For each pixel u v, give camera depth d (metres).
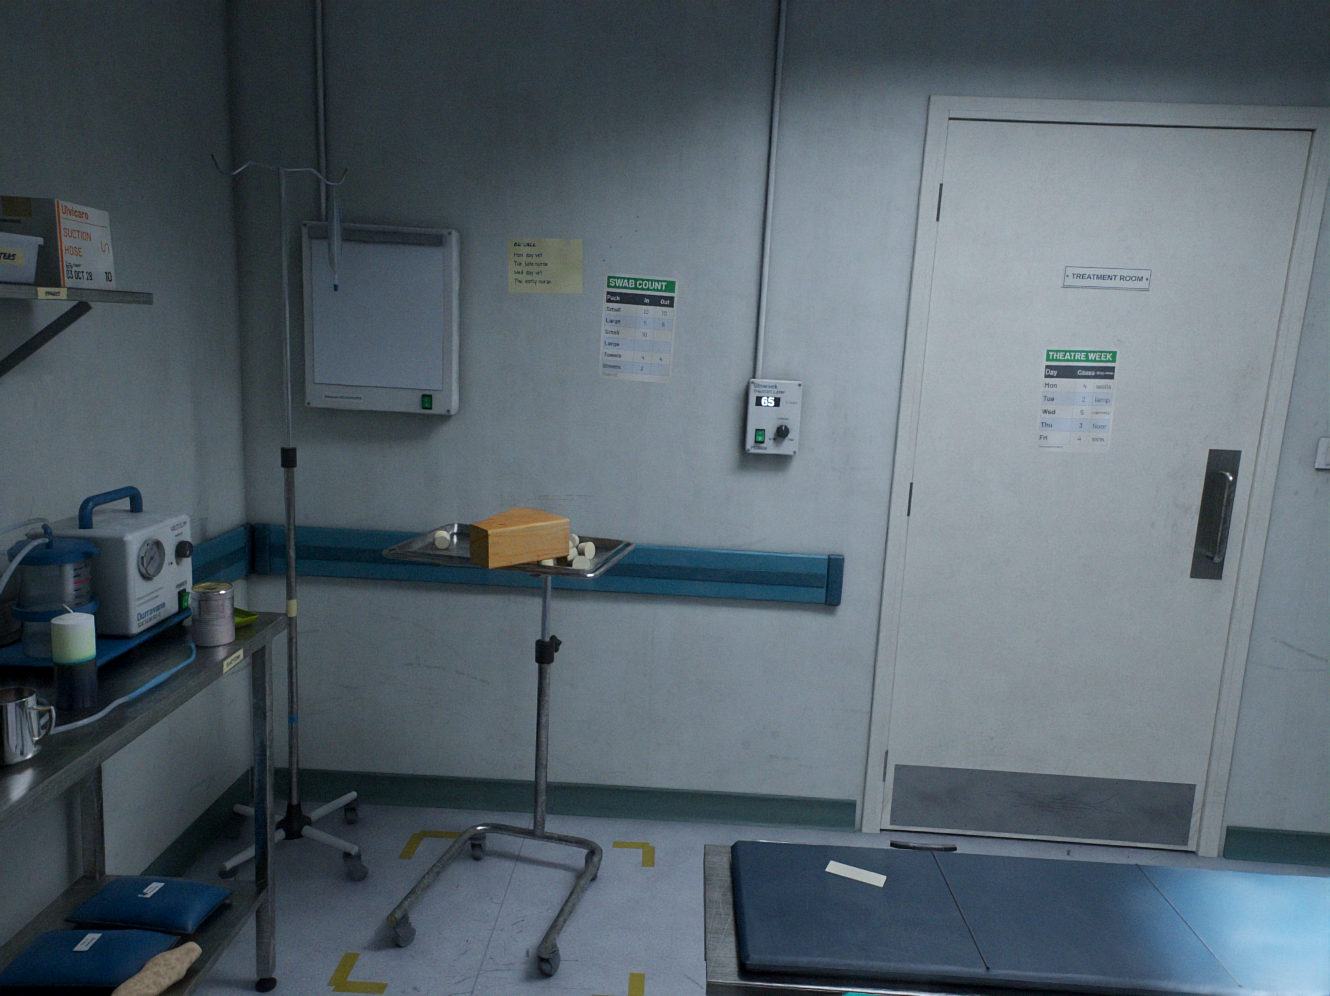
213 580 2.674
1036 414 2.780
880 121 2.652
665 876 2.710
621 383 2.793
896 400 2.783
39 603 1.672
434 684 2.968
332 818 2.933
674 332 2.763
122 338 2.238
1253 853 2.989
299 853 2.741
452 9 2.630
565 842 2.686
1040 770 2.968
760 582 2.862
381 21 2.640
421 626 2.937
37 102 1.932
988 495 2.824
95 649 1.586
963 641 2.903
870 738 2.952
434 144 2.691
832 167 2.675
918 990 1.027
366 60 2.658
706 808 3.013
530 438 2.828
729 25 2.619
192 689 1.713
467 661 2.953
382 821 2.928
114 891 2.033
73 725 1.495
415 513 2.876
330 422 2.834
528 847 2.822
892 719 2.952
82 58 2.061
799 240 2.711
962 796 2.988
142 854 2.450
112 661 1.777
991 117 2.632
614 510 2.859
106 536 1.773
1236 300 2.713
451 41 2.644
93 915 1.994
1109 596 2.868
